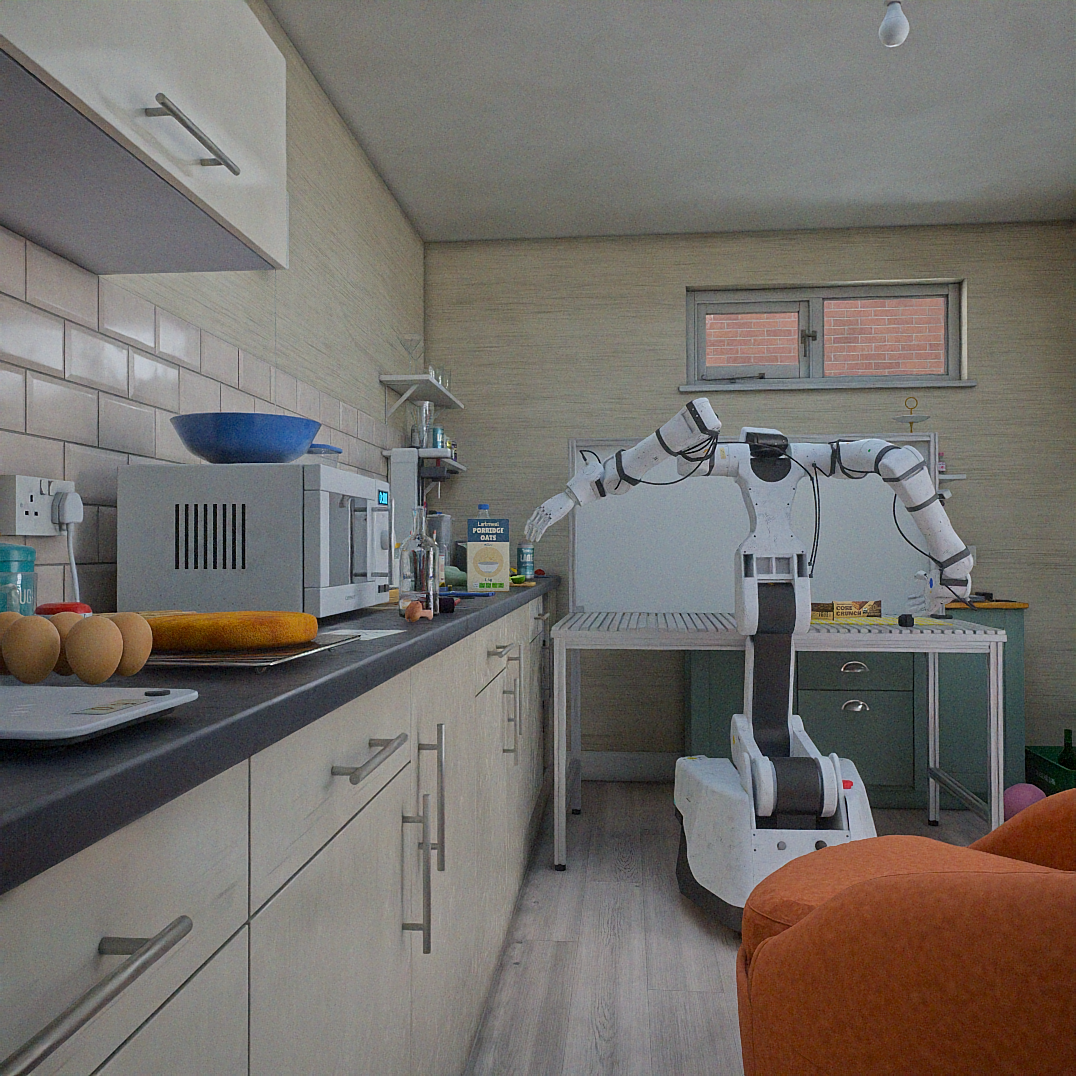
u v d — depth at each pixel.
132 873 0.610
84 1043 0.556
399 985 1.321
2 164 1.182
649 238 4.261
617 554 3.749
